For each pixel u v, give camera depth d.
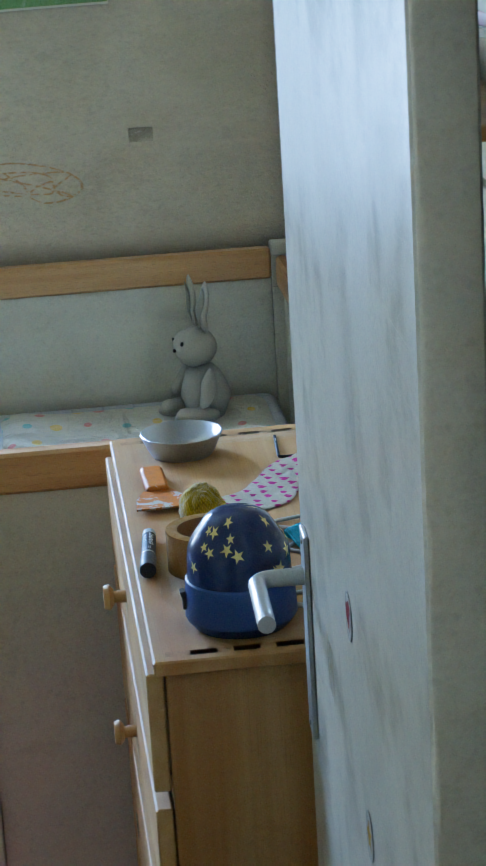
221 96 4.246
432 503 1.266
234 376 4.356
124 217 4.291
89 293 4.275
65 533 3.132
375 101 1.334
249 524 2.291
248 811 2.330
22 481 3.095
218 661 2.265
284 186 2.014
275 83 4.251
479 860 1.333
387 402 1.389
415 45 1.190
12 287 4.247
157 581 2.484
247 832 2.337
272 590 2.295
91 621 3.175
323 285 1.731
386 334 1.368
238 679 2.286
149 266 4.266
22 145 4.229
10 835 3.255
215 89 4.241
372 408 1.471
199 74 4.229
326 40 1.575
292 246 1.980
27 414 4.262
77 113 4.224
